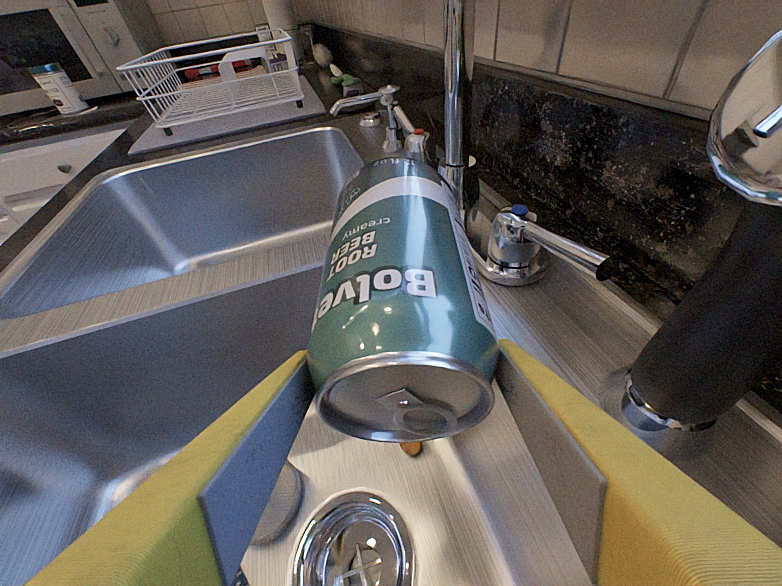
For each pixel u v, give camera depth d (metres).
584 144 0.253
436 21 0.444
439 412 0.103
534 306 0.227
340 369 0.087
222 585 0.060
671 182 0.200
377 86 0.762
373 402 0.101
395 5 0.561
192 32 1.406
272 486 0.080
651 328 0.202
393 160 0.150
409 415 0.109
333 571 0.319
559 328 0.211
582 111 0.246
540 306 0.226
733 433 0.155
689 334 0.120
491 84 0.344
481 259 0.253
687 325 0.121
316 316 0.104
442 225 0.120
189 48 1.425
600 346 0.198
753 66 0.069
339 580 0.314
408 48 0.533
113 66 1.091
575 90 0.260
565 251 0.186
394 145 0.461
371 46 0.714
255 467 0.073
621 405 0.159
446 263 0.103
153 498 0.054
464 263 0.111
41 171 1.059
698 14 0.178
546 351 0.200
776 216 0.085
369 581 0.334
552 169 0.295
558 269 0.251
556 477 0.069
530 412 0.082
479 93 0.370
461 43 0.230
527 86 0.294
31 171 1.051
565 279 0.243
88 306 0.287
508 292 0.240
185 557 0.051
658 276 0.227
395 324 0.085
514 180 0.355
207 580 0.056
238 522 0.065
